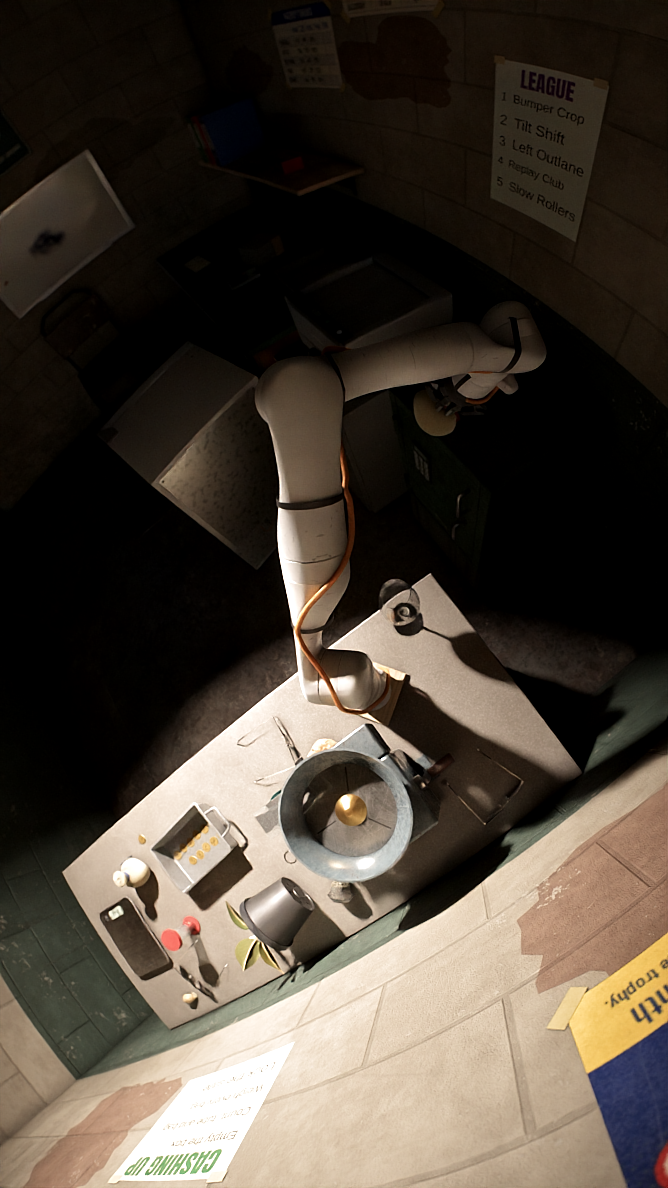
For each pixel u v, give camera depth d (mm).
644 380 856
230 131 758
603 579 1752
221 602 1949
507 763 957
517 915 558
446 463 1138
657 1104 169
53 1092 607
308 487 455
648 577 1443
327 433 426
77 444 2136
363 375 456
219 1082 486
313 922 932
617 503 1319
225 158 884
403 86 442
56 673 1958
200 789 977
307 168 857
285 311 1290
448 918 701
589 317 834
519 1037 319
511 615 1884
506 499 1133
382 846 749
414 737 971
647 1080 193
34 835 1301
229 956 927
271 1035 602
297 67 447
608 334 832
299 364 366
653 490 1121
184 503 1281
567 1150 171
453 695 978
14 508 2119
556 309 896
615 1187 123
